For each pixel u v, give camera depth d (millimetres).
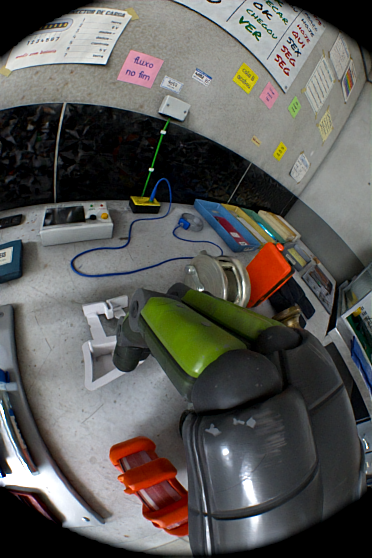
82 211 251
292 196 880
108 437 98
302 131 460
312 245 941
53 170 230
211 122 329
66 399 106
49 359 124
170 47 122
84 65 94
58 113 147
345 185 658
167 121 276
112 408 123
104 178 319
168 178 416
